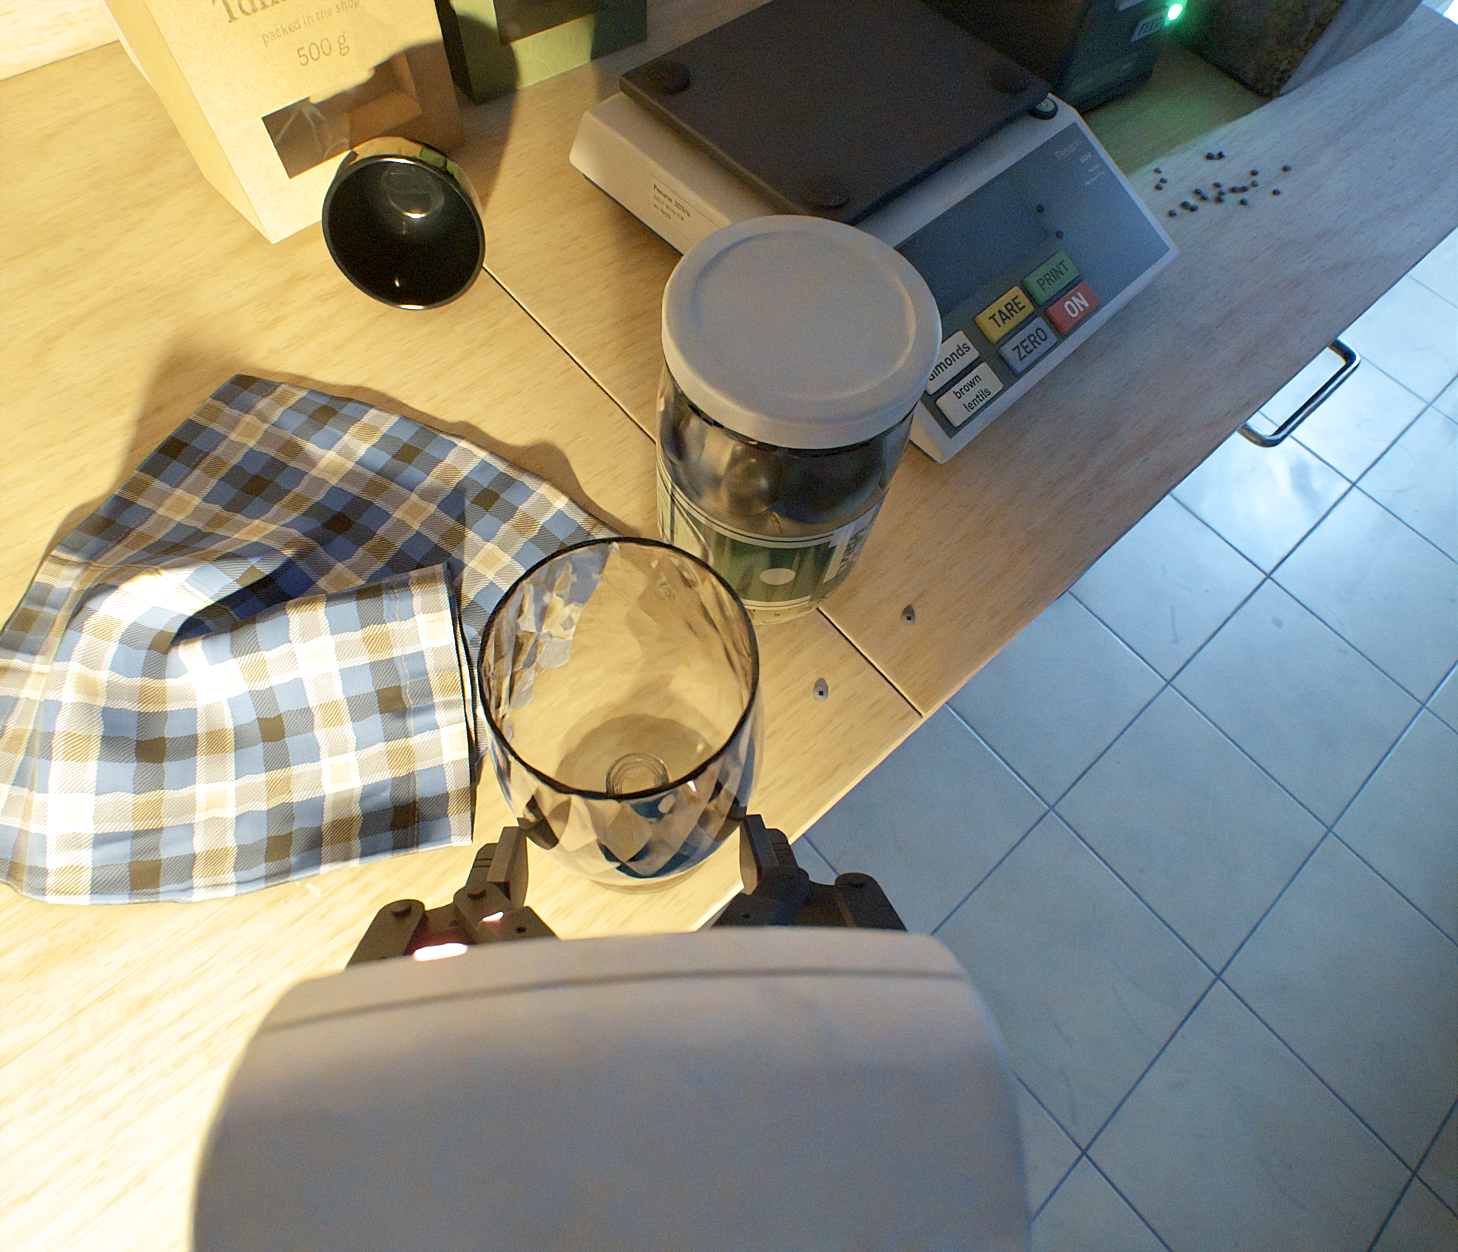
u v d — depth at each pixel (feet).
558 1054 0.198
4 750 1.100
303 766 1.116
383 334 1.466
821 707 1.230
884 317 0.858
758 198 1.378
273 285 1.496
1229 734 4.472
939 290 1.373
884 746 1.211
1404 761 4.484
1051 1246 3.412
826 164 1.355
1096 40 1.660
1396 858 4.245
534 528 1.295
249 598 1.179
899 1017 0.214
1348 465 5.358
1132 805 4.258
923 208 1.400
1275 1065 3.777
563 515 1.317
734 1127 0.195
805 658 1.261
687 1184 0.192
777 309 0.851
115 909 1.037
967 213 1.422
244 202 1.489
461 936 0.691
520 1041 0.200
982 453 1.456
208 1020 0.993
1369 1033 3.869
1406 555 5.083
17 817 1.056
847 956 0.234
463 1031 0.202
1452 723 4.607
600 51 1.841
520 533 1.287
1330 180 1.872
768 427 0.800
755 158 1.347
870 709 1.234
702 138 1.362
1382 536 5.131
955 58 1.512
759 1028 0.206
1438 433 5.541
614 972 0.221
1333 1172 3.609
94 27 1.716
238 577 1.164
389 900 1.068
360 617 1.163
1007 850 4.109
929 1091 0.205
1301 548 5.042
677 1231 0.191
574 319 1.515
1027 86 1.492
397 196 1.516
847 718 1.225
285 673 1.128
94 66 1.713
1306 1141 3.653
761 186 1.329
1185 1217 3.493
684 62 1.444
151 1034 0.982
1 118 1.626
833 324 0.848
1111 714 4.468
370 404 1.390
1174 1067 3.741
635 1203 0.190
